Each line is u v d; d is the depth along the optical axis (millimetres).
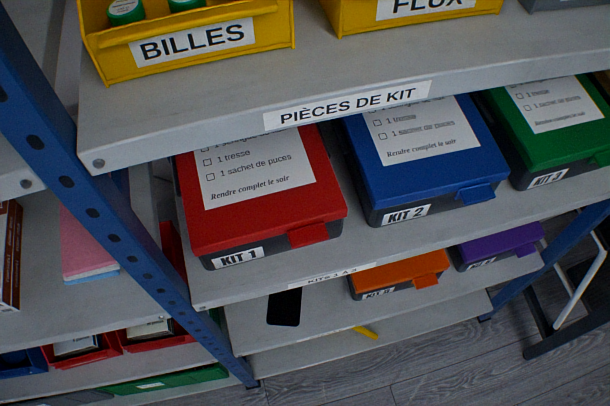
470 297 1348
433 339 1429
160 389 1239
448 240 659
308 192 602
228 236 575
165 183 1154
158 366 928
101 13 337
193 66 340
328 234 641
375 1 324
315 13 366
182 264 980
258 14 296
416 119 655
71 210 355
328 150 674
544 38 351
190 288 634
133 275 487
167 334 928
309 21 361
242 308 987
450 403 1329
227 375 1229
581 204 696
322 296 995
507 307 1467
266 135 648
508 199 687
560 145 630
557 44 348
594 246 1558
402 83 330
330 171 616
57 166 305
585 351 1376
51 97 279
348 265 644
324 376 1386
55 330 605
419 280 930
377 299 988
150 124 314
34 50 363
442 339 1427
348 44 347
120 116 319
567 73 366
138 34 286
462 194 611
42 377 914
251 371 1259
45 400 1065
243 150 636
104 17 345
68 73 774
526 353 1357
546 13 368
